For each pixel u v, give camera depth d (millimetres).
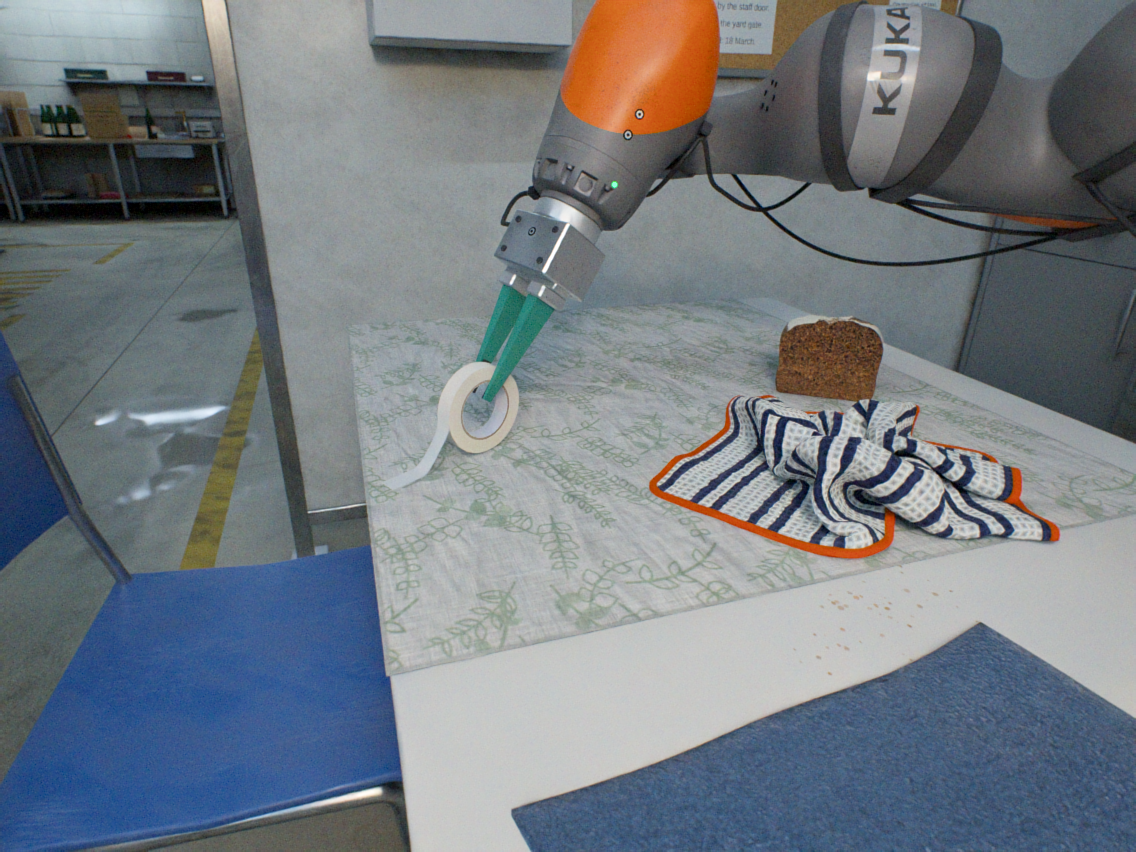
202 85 7508
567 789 312
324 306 1463
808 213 1747
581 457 617
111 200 7109
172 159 7799
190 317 3782
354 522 1882
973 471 537
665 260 1672
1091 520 530
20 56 7048
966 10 1668
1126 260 1604
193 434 2389
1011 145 542
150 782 653
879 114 513
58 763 663
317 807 655
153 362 3082
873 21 511
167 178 7854
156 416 2528
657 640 403
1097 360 1692
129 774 659
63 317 3746
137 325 3623
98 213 7740
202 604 891
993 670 377
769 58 1540
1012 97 540
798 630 413
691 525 515
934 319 2017
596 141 555
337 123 1339
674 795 304
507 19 1222
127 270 4908
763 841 286
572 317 1061
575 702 359
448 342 932
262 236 1369
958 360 2112
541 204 588
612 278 1647
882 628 415
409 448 630
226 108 1268
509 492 557
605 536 500
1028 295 1843
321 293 1451
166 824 616
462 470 591
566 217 577
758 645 400
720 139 647
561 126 568
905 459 546
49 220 7174
